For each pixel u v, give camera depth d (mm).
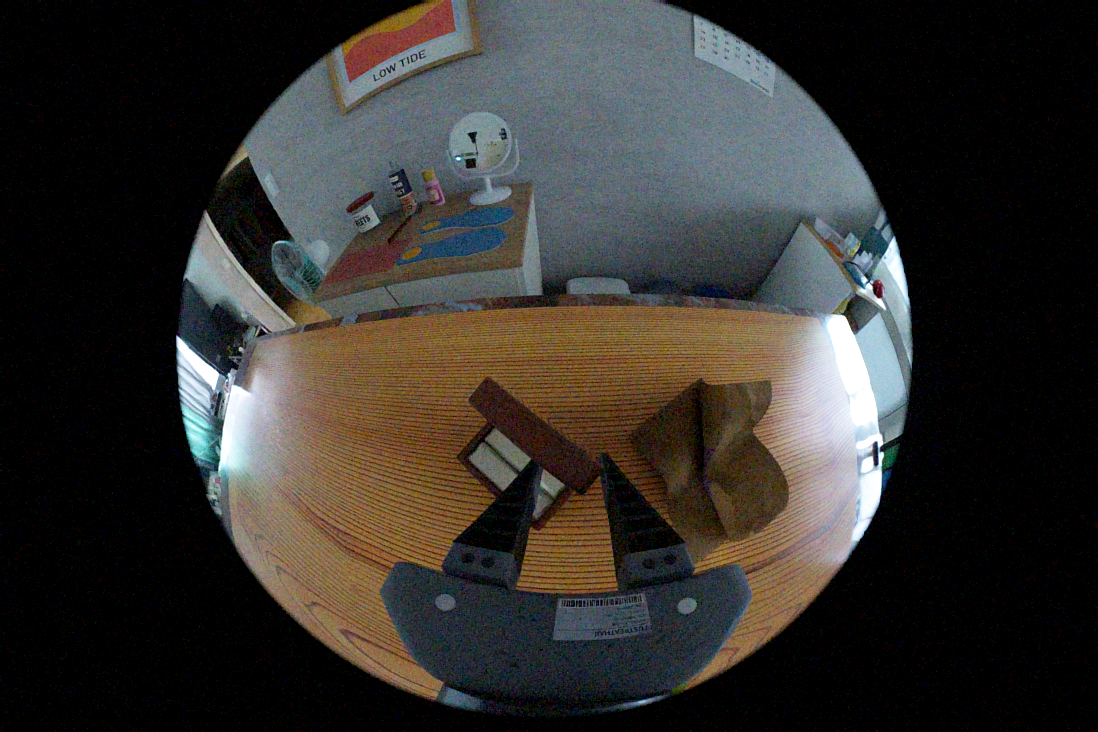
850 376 164
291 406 218
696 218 622
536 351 238
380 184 507
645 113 351
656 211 632
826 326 225
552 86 313
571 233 746
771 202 453
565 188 596
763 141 275
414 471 182
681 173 491
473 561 53
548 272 913
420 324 269
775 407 178
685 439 168
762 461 134
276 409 214
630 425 194
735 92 180
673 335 237
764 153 310
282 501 136
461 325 262
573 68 261
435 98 307
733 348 222
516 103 357
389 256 431
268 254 1826
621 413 200
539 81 300
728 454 160
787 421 166
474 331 257
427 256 399
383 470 181
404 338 260
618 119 383
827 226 335
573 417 202
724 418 149
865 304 346
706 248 726
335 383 235
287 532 110
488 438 178
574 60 239
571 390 215
